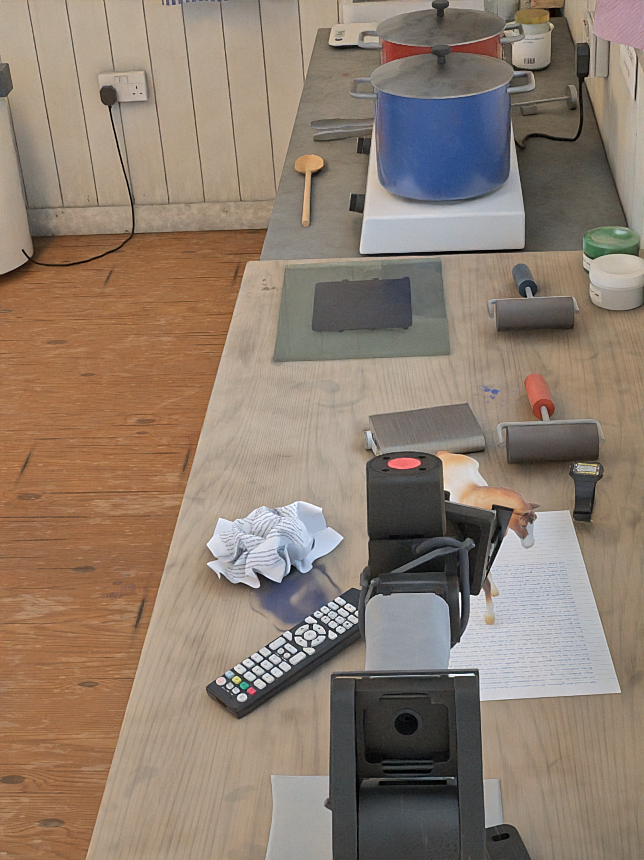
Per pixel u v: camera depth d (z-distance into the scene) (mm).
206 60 4262
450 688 800
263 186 4468
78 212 4548
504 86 2205
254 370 1863
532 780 1202
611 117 2546
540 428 1593
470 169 2228
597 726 1253
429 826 775
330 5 4148
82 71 4307
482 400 1757
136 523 3144
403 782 836
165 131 4393
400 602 969
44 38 4260
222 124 4368
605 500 1553
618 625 1369
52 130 4416
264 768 1235
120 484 3286
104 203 4537
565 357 1838
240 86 4299
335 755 787
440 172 2225
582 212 2392
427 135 2197
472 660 1338
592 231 2051
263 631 1397
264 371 1859
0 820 2402
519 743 1241
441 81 2183
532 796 1187
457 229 2246
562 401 1742
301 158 2668
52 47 4274
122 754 1262
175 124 4378
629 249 2002
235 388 1825
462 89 2166
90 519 3169
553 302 1866
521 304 1868
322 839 1161
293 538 1464
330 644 1344
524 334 1900
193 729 1284
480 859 769
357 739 808
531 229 2345
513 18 3488
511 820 1166
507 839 1134
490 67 2231
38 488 3294
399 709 820
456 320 1949
